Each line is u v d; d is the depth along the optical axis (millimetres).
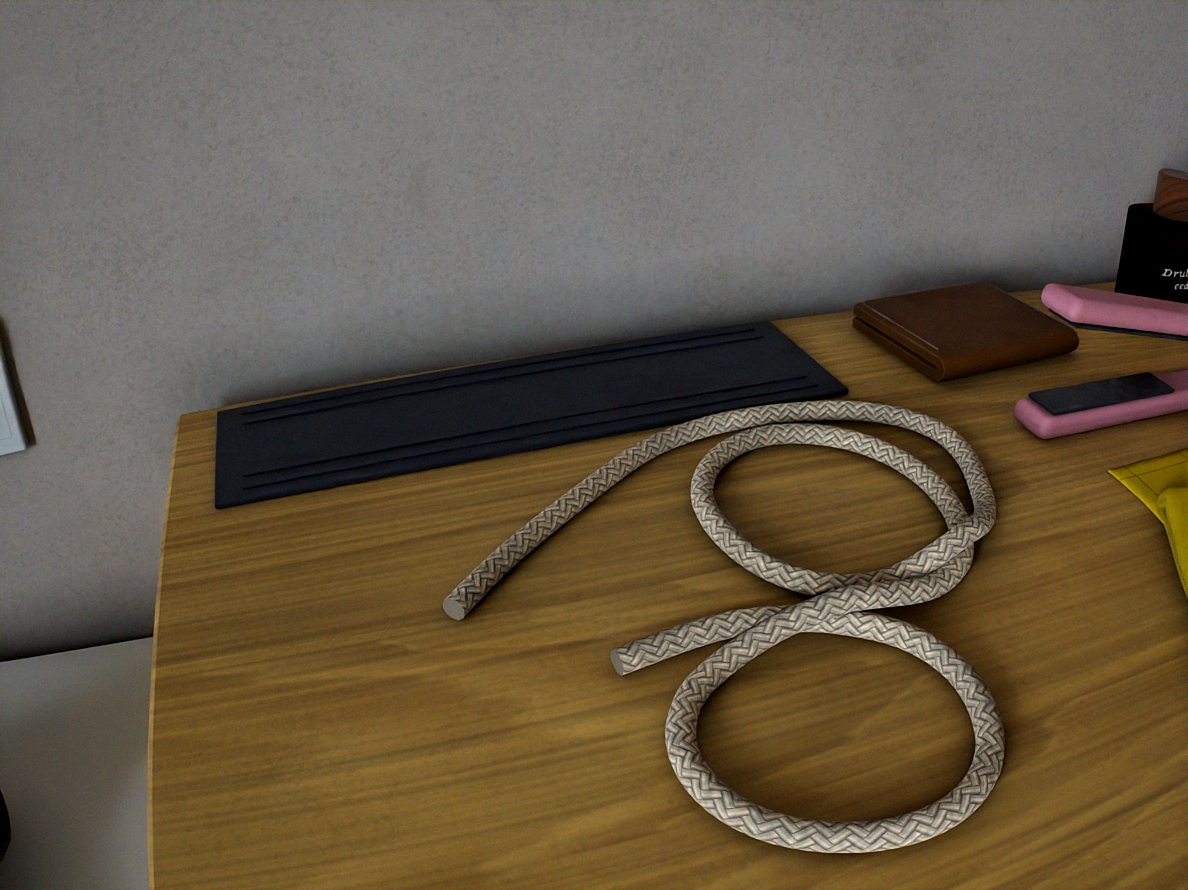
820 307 690
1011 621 397
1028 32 640
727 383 562
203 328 542
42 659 560
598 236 608
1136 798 314
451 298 593
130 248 502
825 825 297
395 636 382
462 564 424
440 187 557
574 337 635
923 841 303
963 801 305
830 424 534
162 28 451
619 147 585
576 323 631
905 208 676
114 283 507
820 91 611
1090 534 450
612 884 288
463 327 605
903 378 582
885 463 496
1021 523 457
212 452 497
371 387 550
